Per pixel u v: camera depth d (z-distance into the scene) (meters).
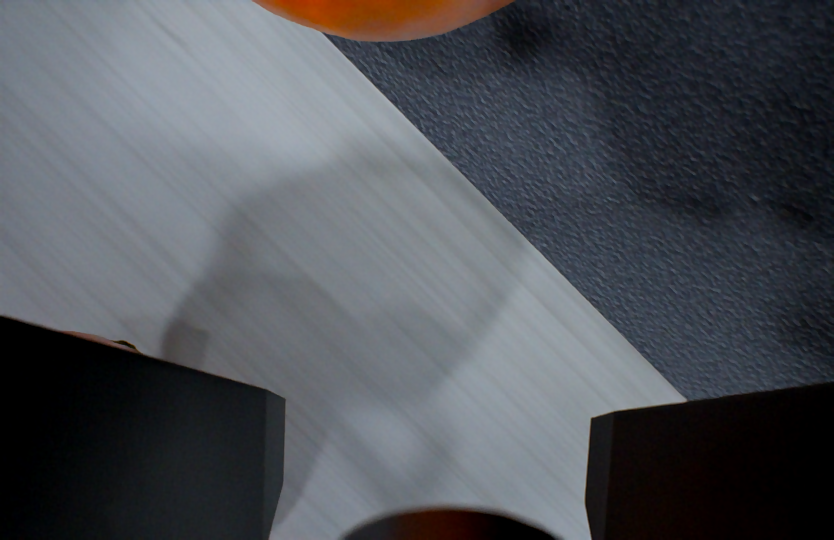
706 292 0.253
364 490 0.316
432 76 0.264
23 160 0.304
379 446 0.321
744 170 0.214
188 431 0.092
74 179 0.307
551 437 0.340
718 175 0.220
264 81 0.333
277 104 0.333
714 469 0.087
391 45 0.266
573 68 0.226
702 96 0.207
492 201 0.289
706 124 0.212
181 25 0.328
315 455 0.314
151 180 0.315
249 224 0.322
